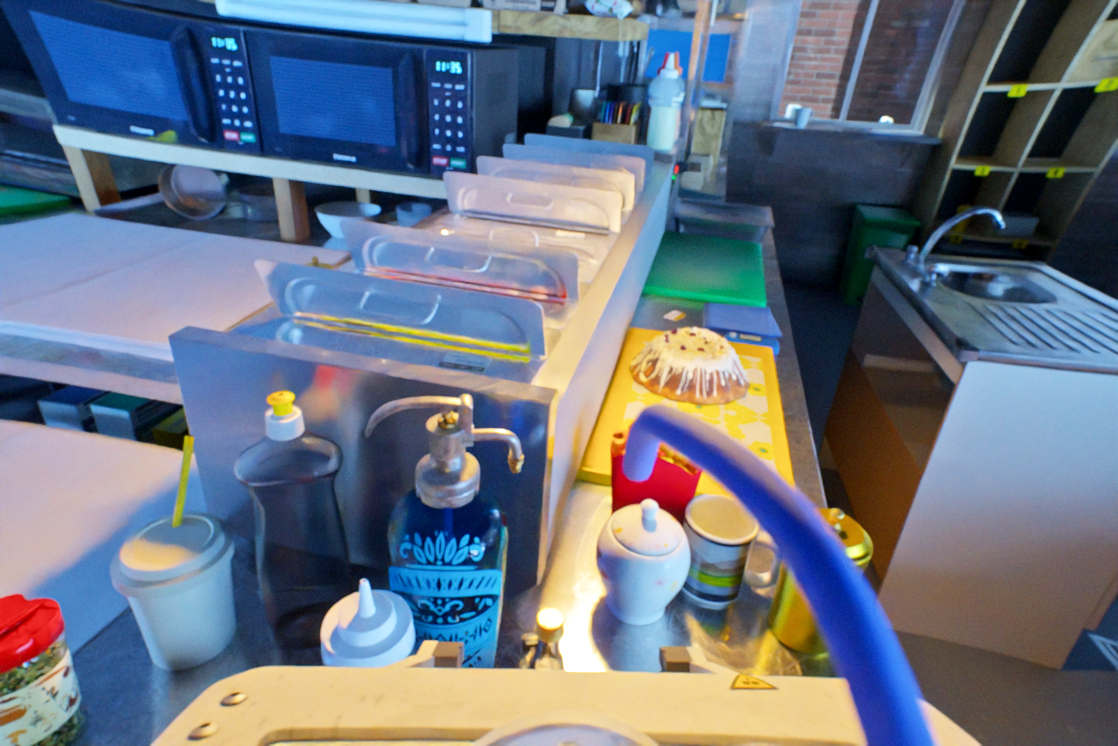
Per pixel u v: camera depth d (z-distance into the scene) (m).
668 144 1.880
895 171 4.179
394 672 0.194
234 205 2.109
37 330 1.236
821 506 0.930
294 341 0.734
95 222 1.798
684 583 0.765
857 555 0.648
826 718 0.173
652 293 1.640
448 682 0.188
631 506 0.726
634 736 0.140
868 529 1.983
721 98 4.041
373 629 0.491
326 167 1.701
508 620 0.719
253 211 1.957
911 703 0.051
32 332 1.236
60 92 1.755
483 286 0.897
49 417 1.346
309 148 1.657
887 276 2.037
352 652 0.487
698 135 3.309
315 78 1.577
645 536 0.679
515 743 0.137
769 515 0.061
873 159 4.179
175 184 1.982
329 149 1.646
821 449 2.564
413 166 1.594
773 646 0.711
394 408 0.501
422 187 1.662
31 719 0.565
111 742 0.596
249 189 2.031
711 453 0.071
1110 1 3.400
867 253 4.066
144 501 0.993
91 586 0.853
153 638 0.626
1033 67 3.827
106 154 1.924
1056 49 3.667
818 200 4.354
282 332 0.751
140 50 1.654
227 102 1.657
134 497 1.000
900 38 6.563
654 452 0.103
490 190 1.186
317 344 0.731
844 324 3.946
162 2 1.752
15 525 0.947
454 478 0.521
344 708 0.172
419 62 1.504
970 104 3.645
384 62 1.523
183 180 1.981
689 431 0.076
